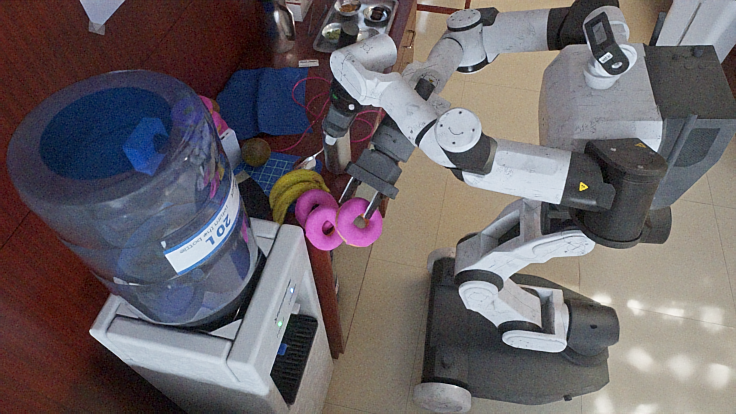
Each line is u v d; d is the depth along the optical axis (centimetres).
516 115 269.6
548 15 107.2
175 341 93.5
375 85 90.8
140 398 132.5
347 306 193.7
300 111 142.3
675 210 233.2
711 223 229.0
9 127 79.6
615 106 86.5
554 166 79.9
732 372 189.2
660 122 83.1
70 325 101.3
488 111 271.3
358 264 204.5
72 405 106.2
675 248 221.1
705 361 191.6
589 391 176.4
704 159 89.5
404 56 190.9
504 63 295.1
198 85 133.8
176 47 120.8
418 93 96.5
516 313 160.3
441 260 193.7
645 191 75.8
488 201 235.7
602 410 180.9
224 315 97.1
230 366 91.9
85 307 104.8
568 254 121.8
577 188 78.8
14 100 79.6
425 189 239.8
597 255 218.8
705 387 185.9
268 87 146.1
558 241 118.6
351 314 191.7
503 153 82.3
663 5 330.9
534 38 109.4
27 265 87.9
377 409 180.8
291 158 131.7
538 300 170.7
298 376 129.9
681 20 260.2
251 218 110.1
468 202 235.3
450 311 182.6
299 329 137.0
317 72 152.4
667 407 181.7
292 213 121.7
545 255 123.7
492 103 275.0
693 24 255.0
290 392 127.2
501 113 270.4
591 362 172.1
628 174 74.5
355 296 196.1
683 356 192.7
